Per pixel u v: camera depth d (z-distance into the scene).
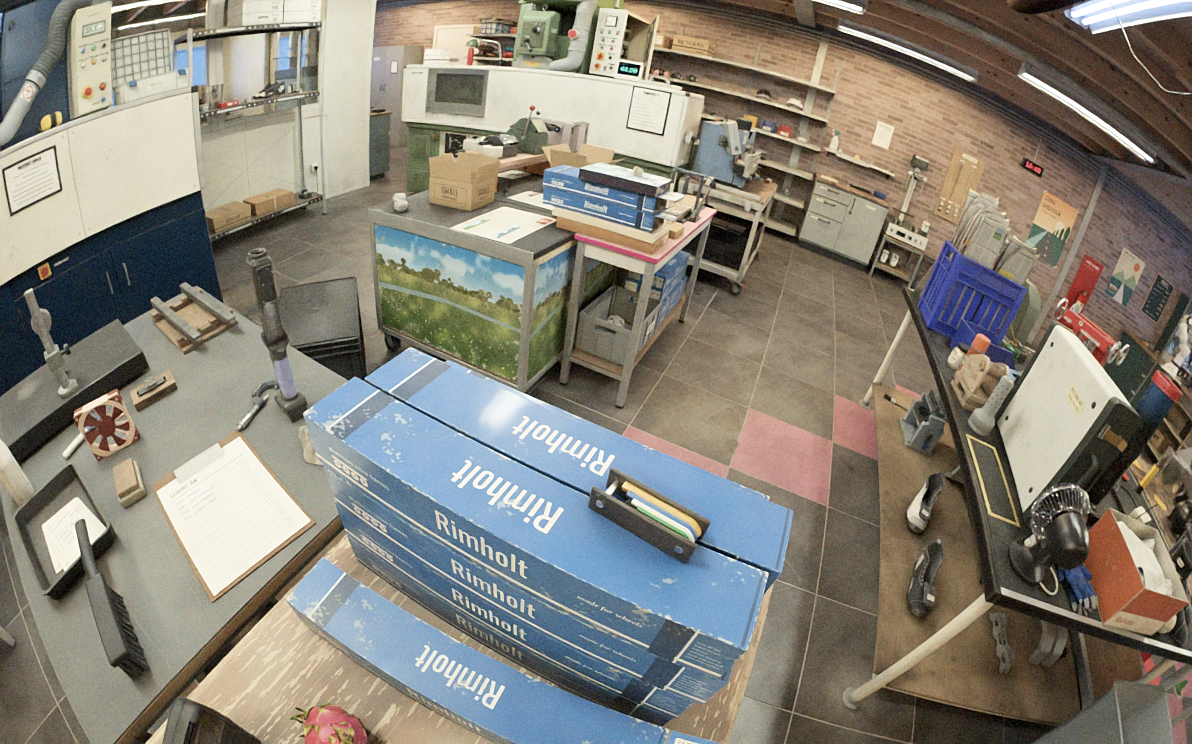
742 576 0.388
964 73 3.074
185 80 1.477
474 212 1.985
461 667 0.477
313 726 0.370
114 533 0.500
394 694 0.487
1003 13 1.689
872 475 2.162
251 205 3.255
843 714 1.179
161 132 1.466
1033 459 0.959
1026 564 0.756
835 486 2.065
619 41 3.238
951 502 1.803
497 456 0.462
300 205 3.649
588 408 2.262
